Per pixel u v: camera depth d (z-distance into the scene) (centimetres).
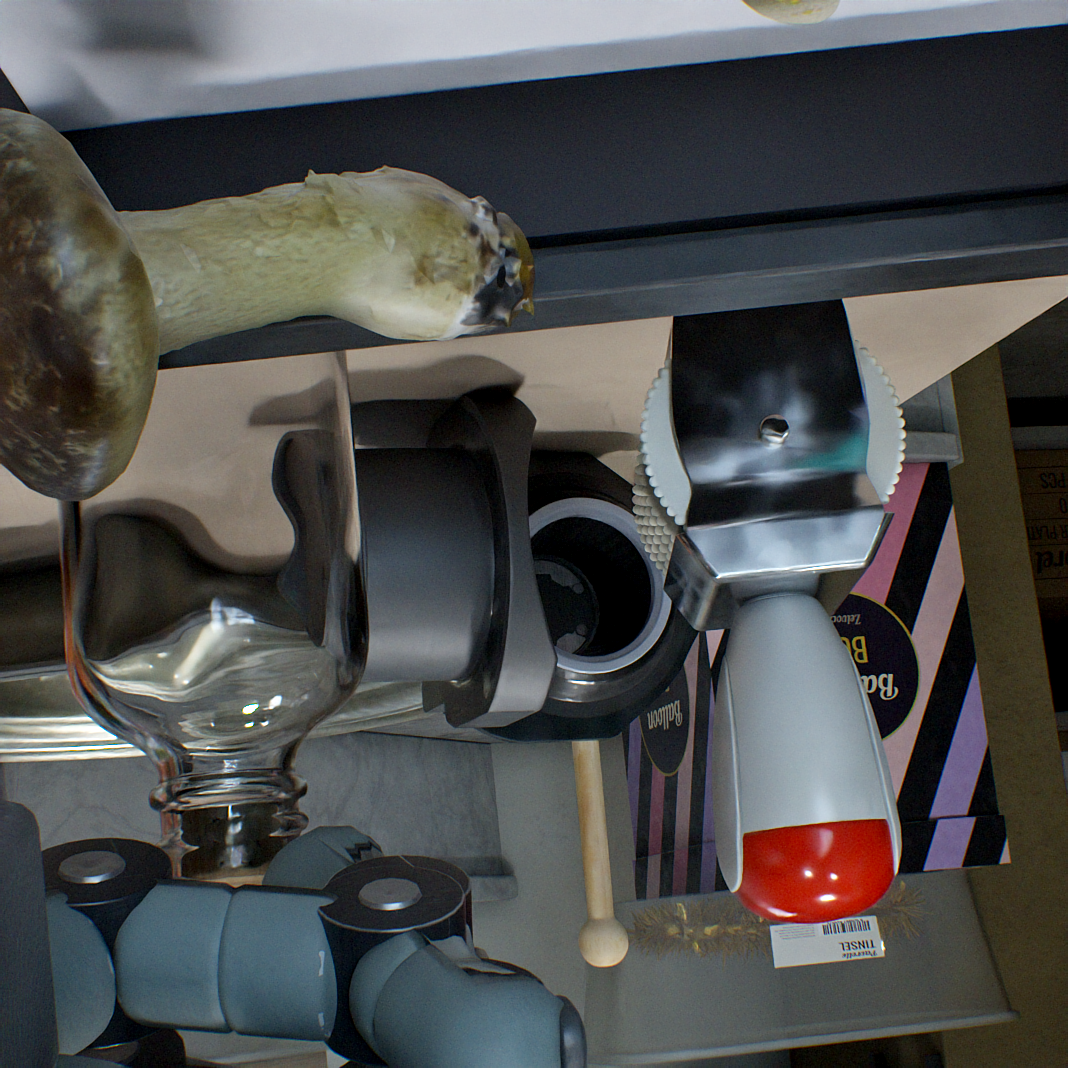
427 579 36.8
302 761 224.2
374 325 19.9
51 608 48.2
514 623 36.6
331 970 18.1
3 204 16.7
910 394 42.4
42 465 18.2
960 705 209.9
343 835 24.3
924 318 37.1
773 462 27.6
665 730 216.4
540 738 42.3
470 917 22.8
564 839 262.8
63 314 16.8
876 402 27.9
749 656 28.3
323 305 19.4
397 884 18.6
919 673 209.4
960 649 211.3
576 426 42.2
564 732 42.5
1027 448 401.3
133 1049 19.5
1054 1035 227.2
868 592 210.0
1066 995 228.7
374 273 19.3
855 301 35.7
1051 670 441.1
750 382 27.9
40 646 47.4
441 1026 16.7
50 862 19.2
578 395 39.9
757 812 27.5
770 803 27.4
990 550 238.8
